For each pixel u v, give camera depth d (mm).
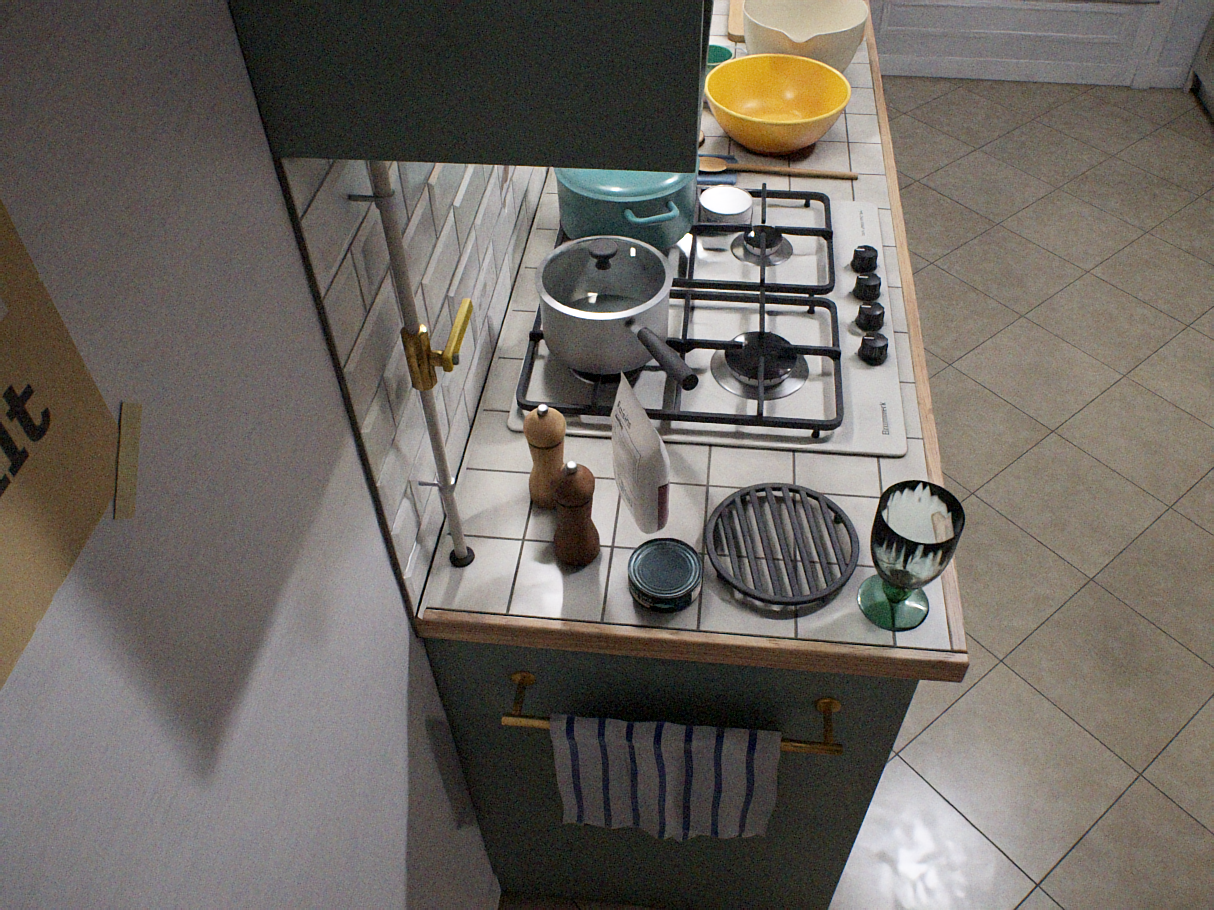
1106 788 1897
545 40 621
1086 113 3680
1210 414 2585
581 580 1159
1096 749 1953
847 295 1501
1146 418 2579
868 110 1903
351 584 931
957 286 2975
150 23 544
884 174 1745
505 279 1466
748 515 1220
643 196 1432
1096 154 3479
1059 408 2611
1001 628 2151
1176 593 2202
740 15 2166
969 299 2931
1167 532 2320
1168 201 3270
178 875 639
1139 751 1947
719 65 1821
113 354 534
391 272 962
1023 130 3600
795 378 1373
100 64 503
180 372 604
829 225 1583
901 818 1868
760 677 1164
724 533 1183
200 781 662
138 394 560
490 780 1454
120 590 555
